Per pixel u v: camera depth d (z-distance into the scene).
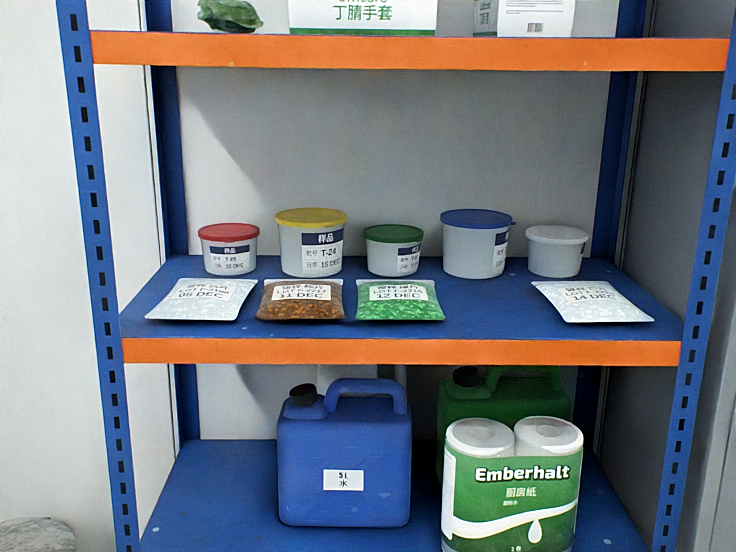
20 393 1.600
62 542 1.531
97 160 1.000
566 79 1.419
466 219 1.368
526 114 1.437
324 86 1.414
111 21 1.373
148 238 1.500
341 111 1.429
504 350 1.098
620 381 1.536
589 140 1.455
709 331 1.156
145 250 1.508
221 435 1.641
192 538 1.310
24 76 1.401
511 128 1.445
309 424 1.279
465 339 1.095
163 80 1.400
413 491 1.452
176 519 1.361
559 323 1.157
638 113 1.445
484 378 1.416
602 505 1.419
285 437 1.280
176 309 1.139
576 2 1.377
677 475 1.166
